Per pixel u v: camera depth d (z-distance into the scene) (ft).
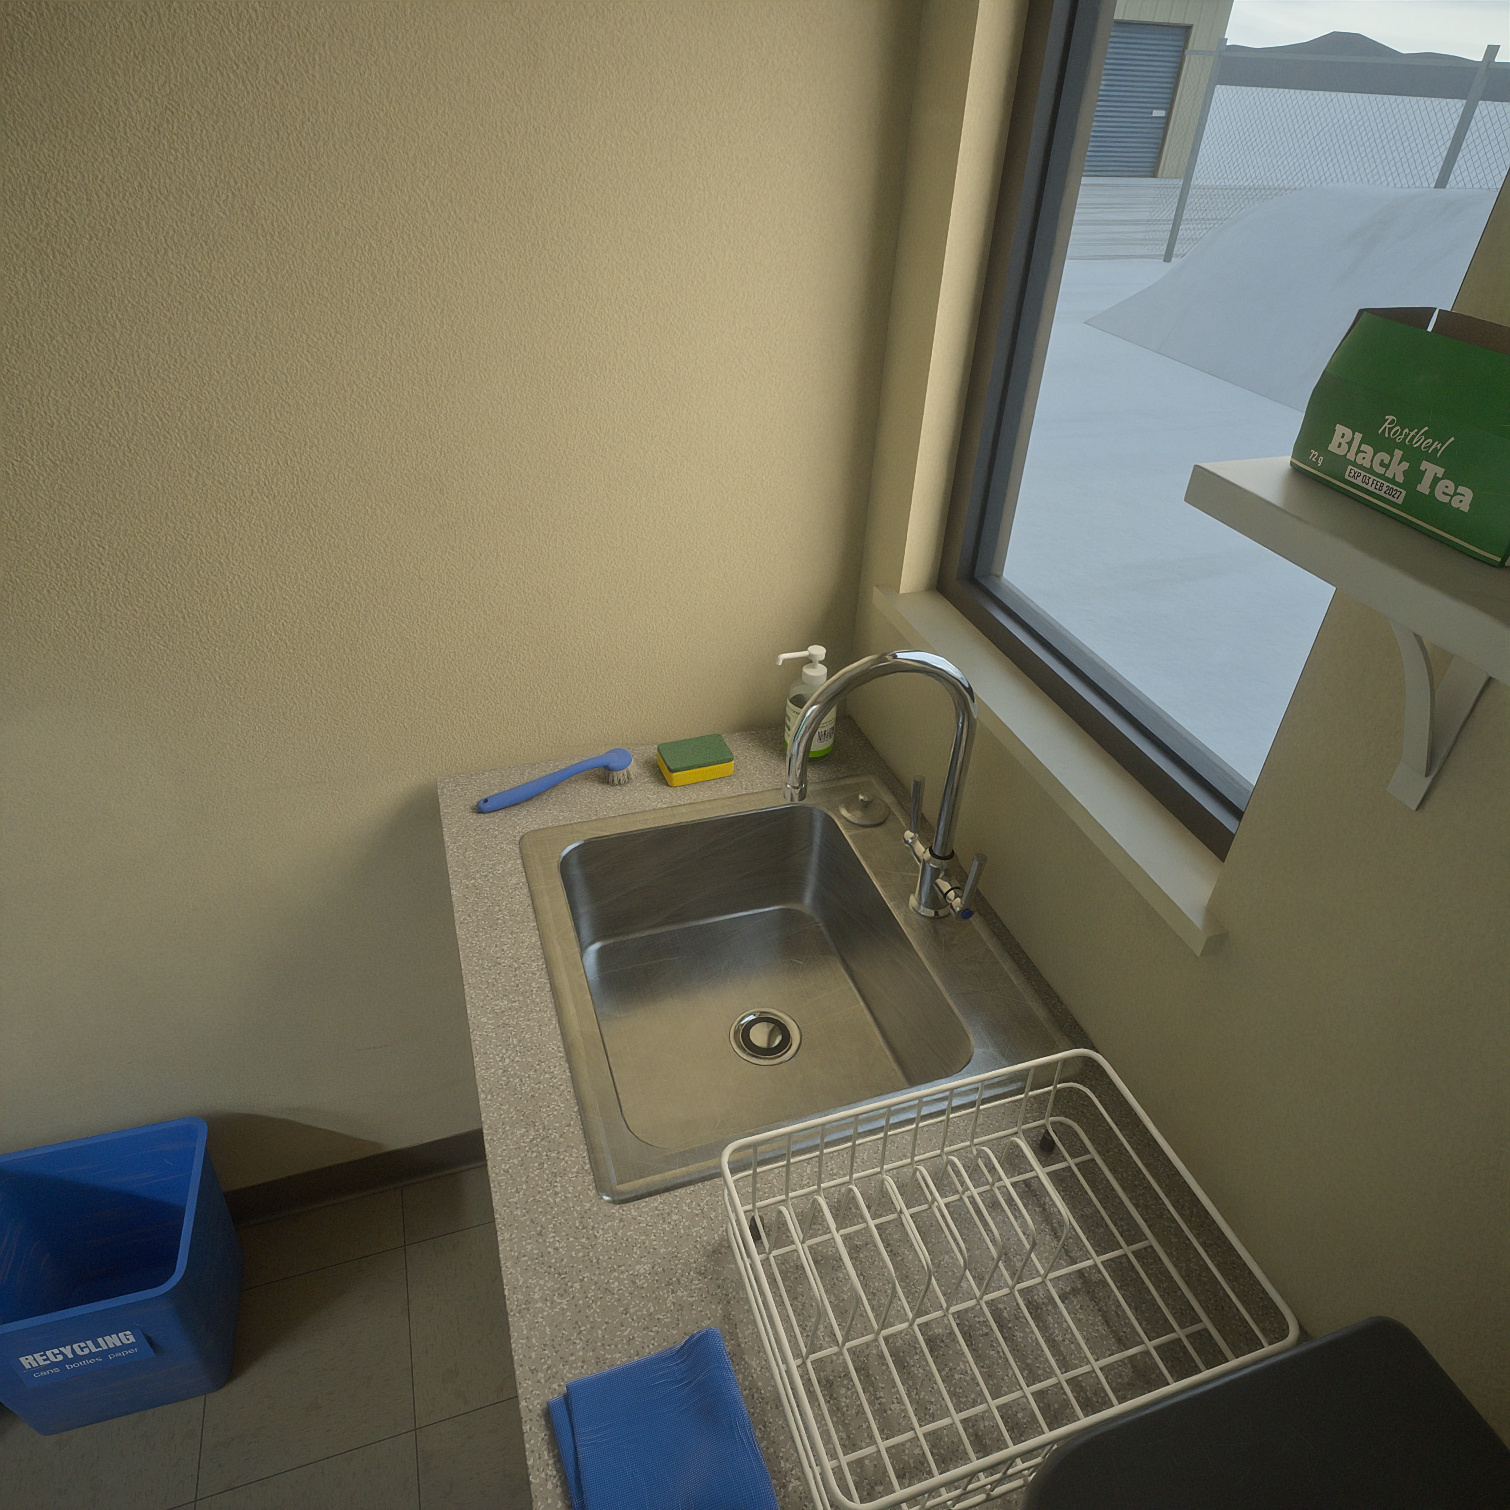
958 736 3.500
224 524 3.717
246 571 3.837
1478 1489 1.471
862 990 4.320
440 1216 5.998
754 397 4.087
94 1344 4.612
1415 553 1.512
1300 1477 1.474
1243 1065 2.793
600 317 3.727
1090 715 3.510
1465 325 1.664
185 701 4.047
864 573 4.691
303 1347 5.375
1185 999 2.984
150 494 3.582
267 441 3.606
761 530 4.437
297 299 3.390
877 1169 2.963
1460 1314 2.254
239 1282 5.576
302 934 4.881
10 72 2.858
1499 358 1.447
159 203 3.129
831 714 4.623
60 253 3.121
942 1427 2.489
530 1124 3.126
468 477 3.903
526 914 3.866
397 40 3.090
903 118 3.673
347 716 4.309
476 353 3.662
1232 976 2.780
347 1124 5.733
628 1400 2.484
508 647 4.367
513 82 3.242
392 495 3.850
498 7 3.123
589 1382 2.514
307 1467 4.932
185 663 3.961
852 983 4.389
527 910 3.883
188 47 2.947
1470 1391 2.261
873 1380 2.570
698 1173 3.002
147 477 3.549
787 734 4.723
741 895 4.667
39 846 4.197
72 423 3.385
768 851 4.583
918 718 4.389
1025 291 3.606
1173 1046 3.071
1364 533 1.569
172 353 3.363
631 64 3.316
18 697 3.832
